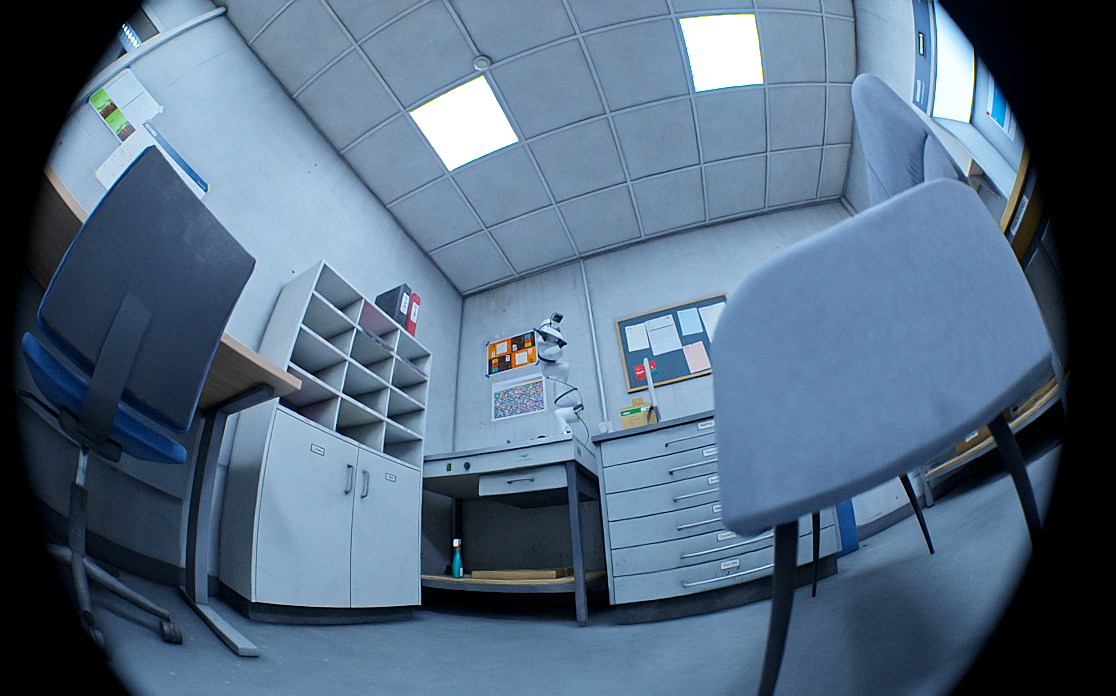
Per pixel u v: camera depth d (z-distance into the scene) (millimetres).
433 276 3078
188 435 839
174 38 518
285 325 1300
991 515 330
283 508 977
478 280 3370
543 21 1457
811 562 1023
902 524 1139
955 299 155
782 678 360
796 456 228
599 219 2819
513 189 2538
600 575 1636
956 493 918
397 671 632
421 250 2965
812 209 2491
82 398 210
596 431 2411
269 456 990
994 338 117
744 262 2549
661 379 2391
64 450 303
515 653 899
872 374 205
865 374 209
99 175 424
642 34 1506
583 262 3169
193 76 788
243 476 972
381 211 2492
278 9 980
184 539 738
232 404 831
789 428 241
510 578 1618
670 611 1175
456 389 3037
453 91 1810
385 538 1403
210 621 463
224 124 1101
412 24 1377
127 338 299
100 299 241
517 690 577
